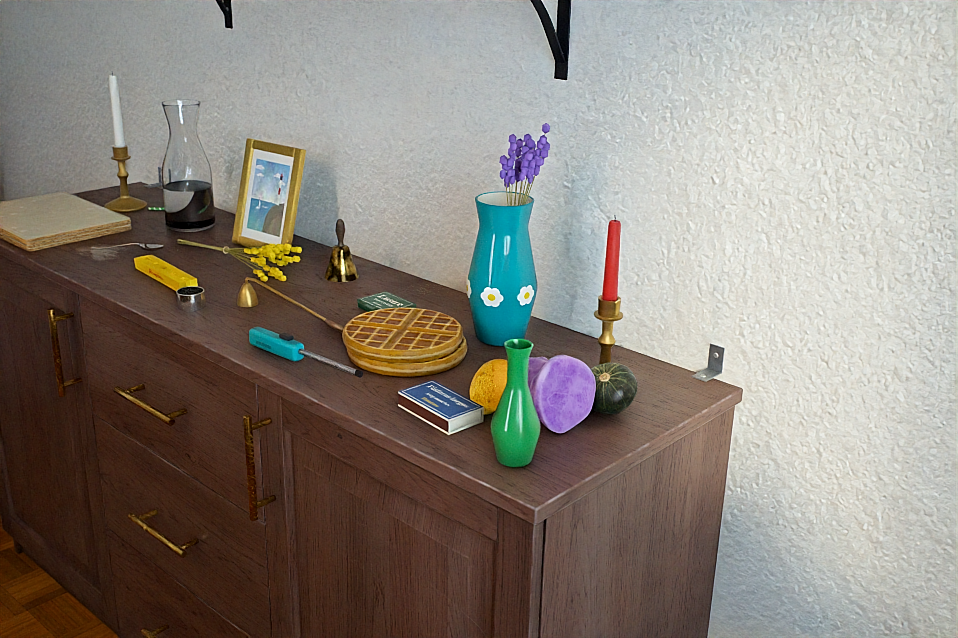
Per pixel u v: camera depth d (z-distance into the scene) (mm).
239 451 1597
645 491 1357
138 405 1694
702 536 1520
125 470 1893
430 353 1477
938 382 1300
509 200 1580
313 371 1488
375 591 1441
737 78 1383
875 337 1342
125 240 2040
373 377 1474
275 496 1557
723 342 1501
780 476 1492
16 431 2219
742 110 1390
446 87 1750
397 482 1342
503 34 1637
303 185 2085
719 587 1618
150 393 1751
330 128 1983
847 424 1399
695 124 1444
